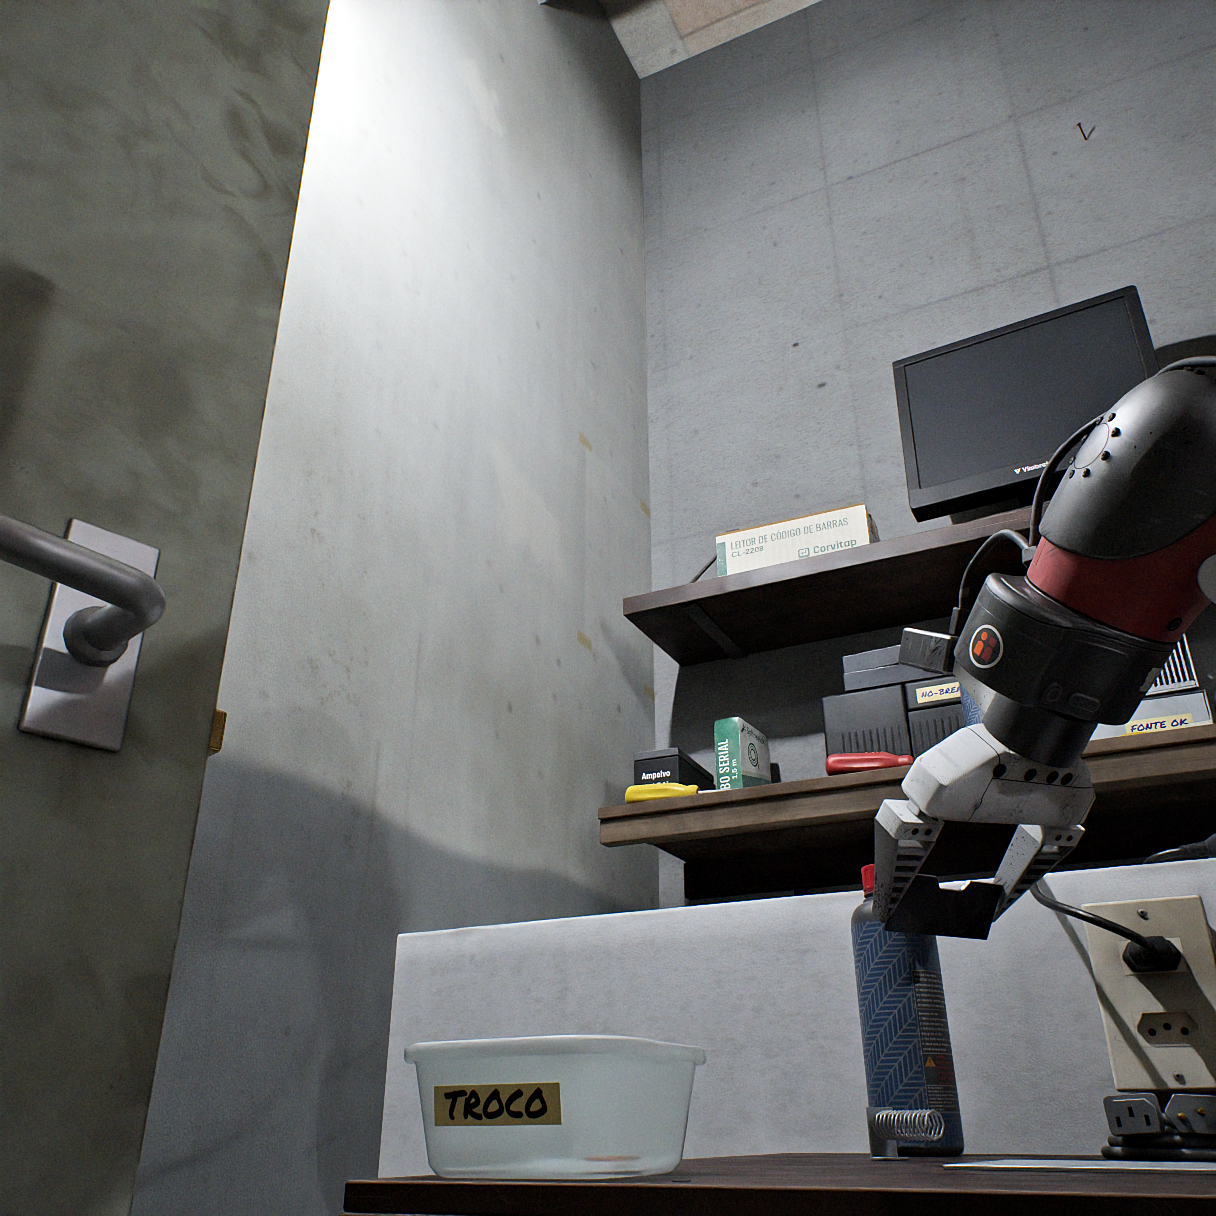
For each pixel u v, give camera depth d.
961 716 1.337
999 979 0.786
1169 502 0.517
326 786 0.980
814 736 1.587
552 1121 0.375
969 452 1.503
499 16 1.710
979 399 1.535
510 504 1.414
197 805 0.462
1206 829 1.297
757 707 1.646
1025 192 1.797
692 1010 0.876
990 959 0.794
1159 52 1.789
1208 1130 0.568
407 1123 0.949
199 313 0.541
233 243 0.571
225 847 0.858
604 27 2.201
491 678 1.282
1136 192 1.705
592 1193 0.346
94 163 0.523
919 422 1.568
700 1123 0.839
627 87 2.264
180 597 0.486
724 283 2.016
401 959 1.017
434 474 1.257
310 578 1.017
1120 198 1.713
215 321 0.547
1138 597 0.538
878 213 1.918
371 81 1.306
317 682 0.997
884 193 1.930
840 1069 0.810
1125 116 1.769
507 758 1.279
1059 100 1.840
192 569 0.495
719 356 1.952
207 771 0.857
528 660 1.374
